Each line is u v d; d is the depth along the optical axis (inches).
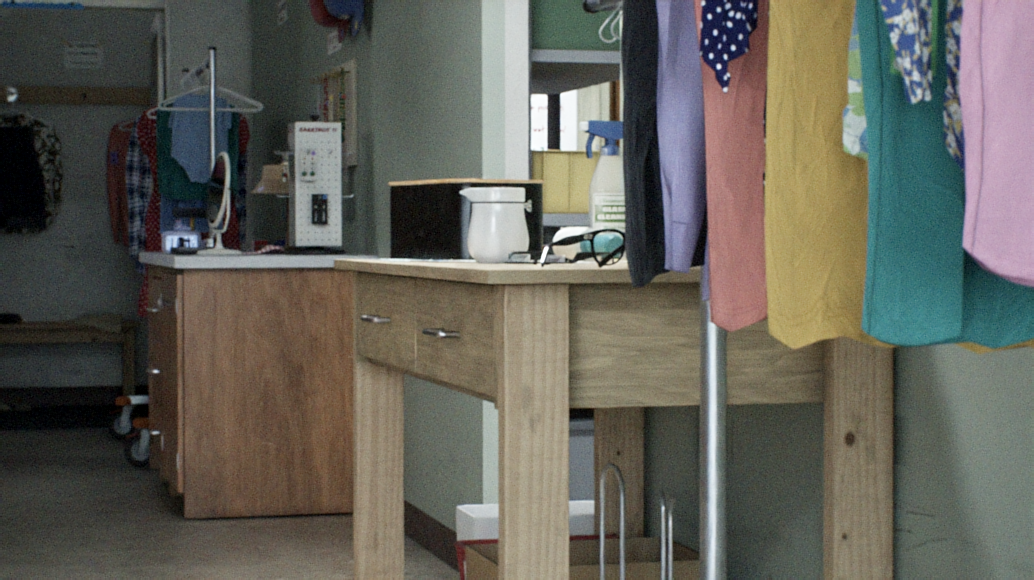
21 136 413.42
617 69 221.06
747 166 74.42
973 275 62.30
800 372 110.98
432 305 121.98
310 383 257.41
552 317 105.75
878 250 61.34
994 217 55.34
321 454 258.00
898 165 61.71
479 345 110.46
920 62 57.94
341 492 258.78
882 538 110.84
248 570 215.99
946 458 105.84
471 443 209.38
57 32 422.99
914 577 109.61
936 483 106.97
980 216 55.10
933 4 58.71
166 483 291.75
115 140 421.71
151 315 307.48
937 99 61.71
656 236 80.75
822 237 67.82
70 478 297.95
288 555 226.05
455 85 215.09
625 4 81.07
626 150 81.03
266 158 359.33
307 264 255.73
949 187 61.84
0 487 287.47
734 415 135.75
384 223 253.90
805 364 111.04
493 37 203.68
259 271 255.40
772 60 67.01
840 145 67.89
